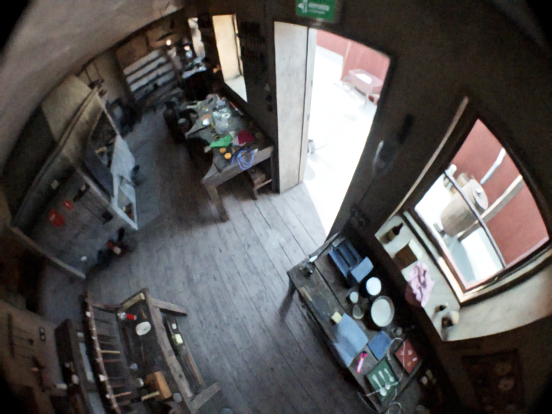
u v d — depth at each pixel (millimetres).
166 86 4386
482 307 567
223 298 2024
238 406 1404
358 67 3769
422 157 626
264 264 2215
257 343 1778
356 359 984
